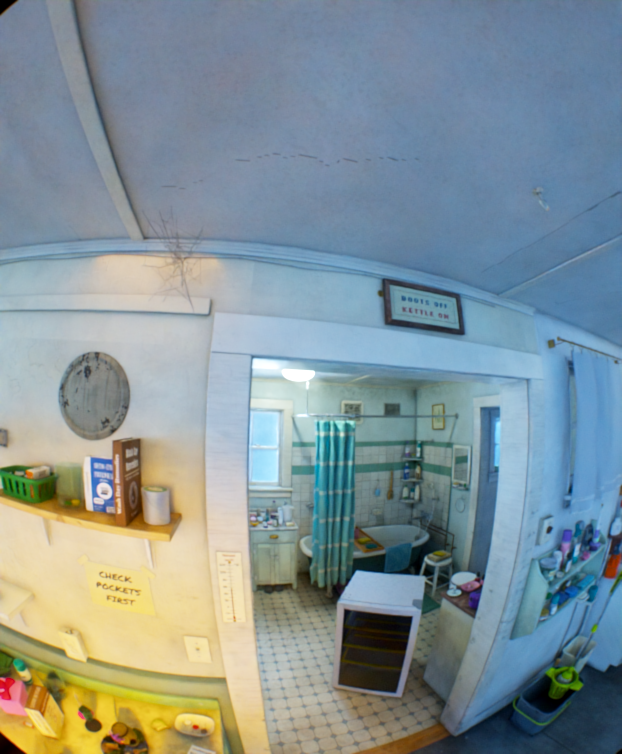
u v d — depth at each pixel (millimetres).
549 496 971
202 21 164
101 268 651
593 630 708
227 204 584
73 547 519
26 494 413
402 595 1419
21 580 422
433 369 856
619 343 1339
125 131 324
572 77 165
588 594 944
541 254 666
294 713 989
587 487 931
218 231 687
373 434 3675
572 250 603
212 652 565
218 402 679
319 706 1064
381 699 1103
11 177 299
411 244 736
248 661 570
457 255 761
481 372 901
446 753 539
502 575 913
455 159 420
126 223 583
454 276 888
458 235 665
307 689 1232
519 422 1013
